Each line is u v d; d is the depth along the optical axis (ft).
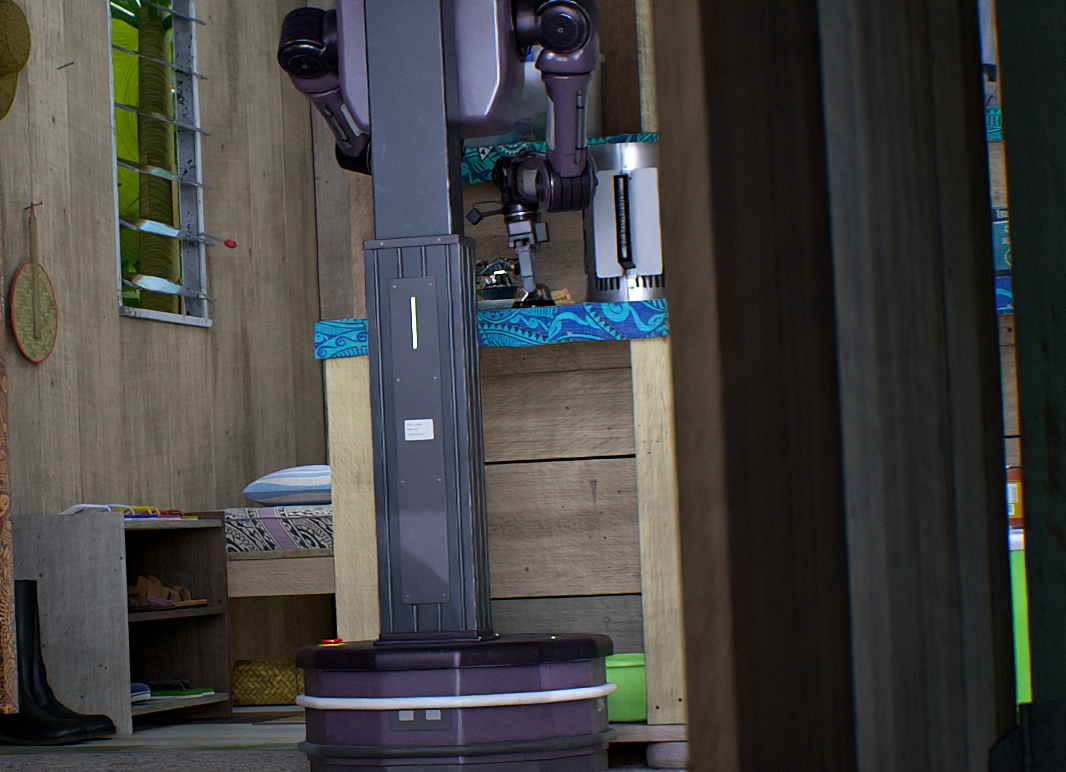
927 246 5.779
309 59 17.698
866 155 5.169
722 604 3.942
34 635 24.024
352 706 16.608
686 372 3.968
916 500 5.463
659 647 18.487
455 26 17.178
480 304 19.183
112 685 24.392
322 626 31.754
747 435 4.091
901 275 5.452
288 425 31.139
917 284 5.625
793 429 4.396
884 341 5.228
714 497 3.951
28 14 25.790
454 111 16.993
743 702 3.975
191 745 22.670
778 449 4.288
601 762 16.972
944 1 6.238
